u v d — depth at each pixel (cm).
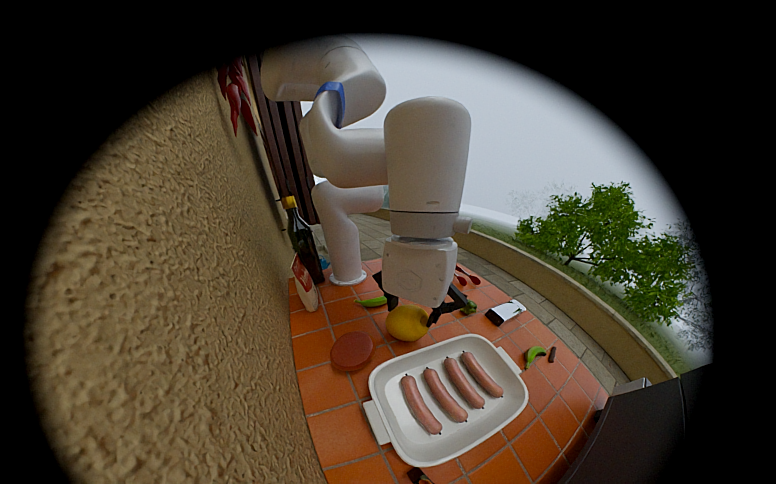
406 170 7.8
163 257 6.0
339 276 43.8
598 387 18.2
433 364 26.9
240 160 18.4
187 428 5.1
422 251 14.7
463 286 44.3
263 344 19.6
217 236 12.9
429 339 31.4
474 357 24.9
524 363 25.8
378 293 42.2
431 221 11.0
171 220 6.1
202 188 9.0
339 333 33.3
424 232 12.1
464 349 28.4
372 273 49.9
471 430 18.2
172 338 6.4
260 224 31.2
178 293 7.4
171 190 5.2
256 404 12.7
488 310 33.8
